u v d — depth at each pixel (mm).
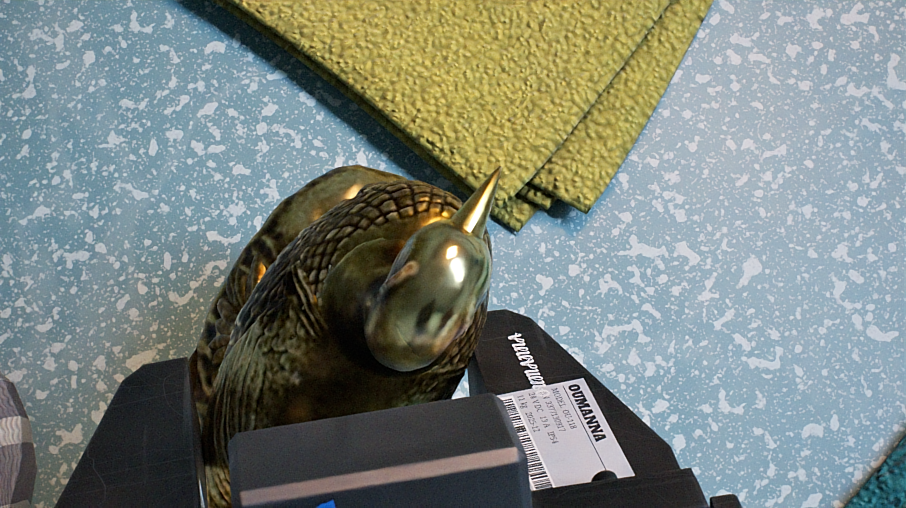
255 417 390
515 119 539
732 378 529
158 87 556
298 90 556
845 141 552
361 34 547
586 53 545
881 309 536
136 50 560
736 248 541
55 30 562
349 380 376
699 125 553
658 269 539
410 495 247
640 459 364
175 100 555
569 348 531
